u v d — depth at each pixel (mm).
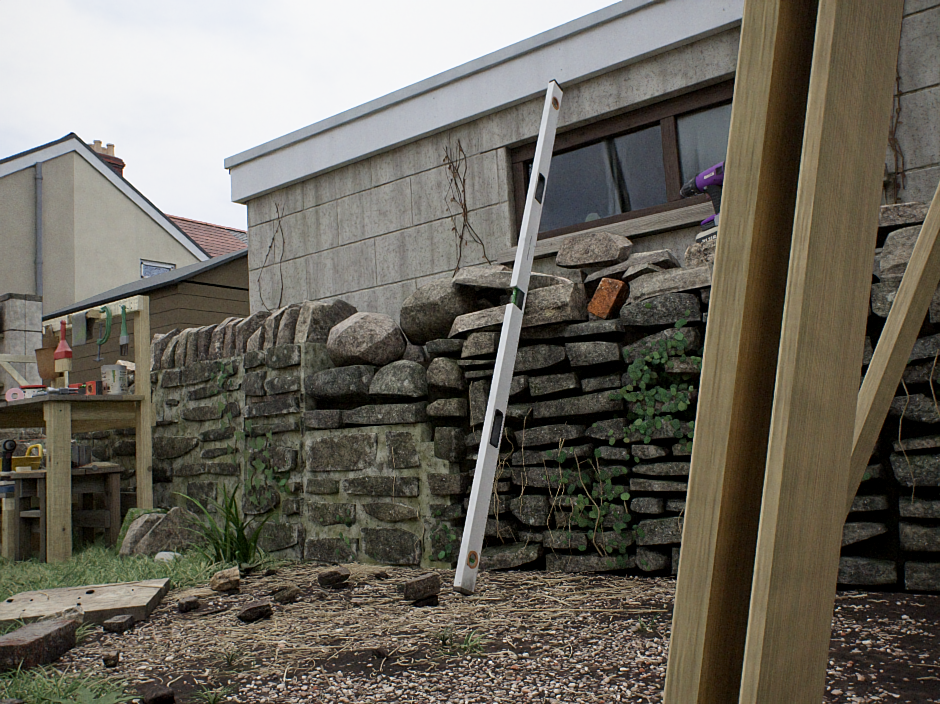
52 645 1648
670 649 315
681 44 2618
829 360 313
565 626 1682
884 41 340
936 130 2175
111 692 1308
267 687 1384
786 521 281
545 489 2440
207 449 3330
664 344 2190
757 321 321
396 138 3335
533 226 2521
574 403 2356
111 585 2305
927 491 1876
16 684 1378
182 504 3433
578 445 2394
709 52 2570
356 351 2781
